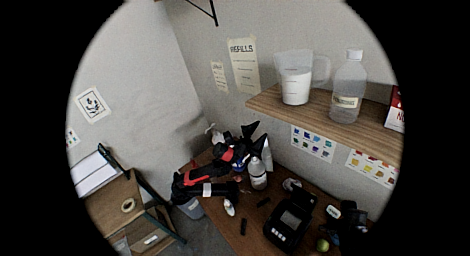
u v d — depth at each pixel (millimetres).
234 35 707
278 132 845
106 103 1089
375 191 525
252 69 740
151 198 1670
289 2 433
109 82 1052
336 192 717
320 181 775
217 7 683
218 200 861
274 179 893
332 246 552
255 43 639
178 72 1373
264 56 641
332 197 725
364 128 323
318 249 536
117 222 926
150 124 1383
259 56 663
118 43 991
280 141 874
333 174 677
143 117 1320
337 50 409
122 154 1306
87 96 978
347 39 370
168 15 1120
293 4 428
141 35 1070
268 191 841
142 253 1272
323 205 706
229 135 552
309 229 637
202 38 933
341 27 364
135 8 956
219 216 783
